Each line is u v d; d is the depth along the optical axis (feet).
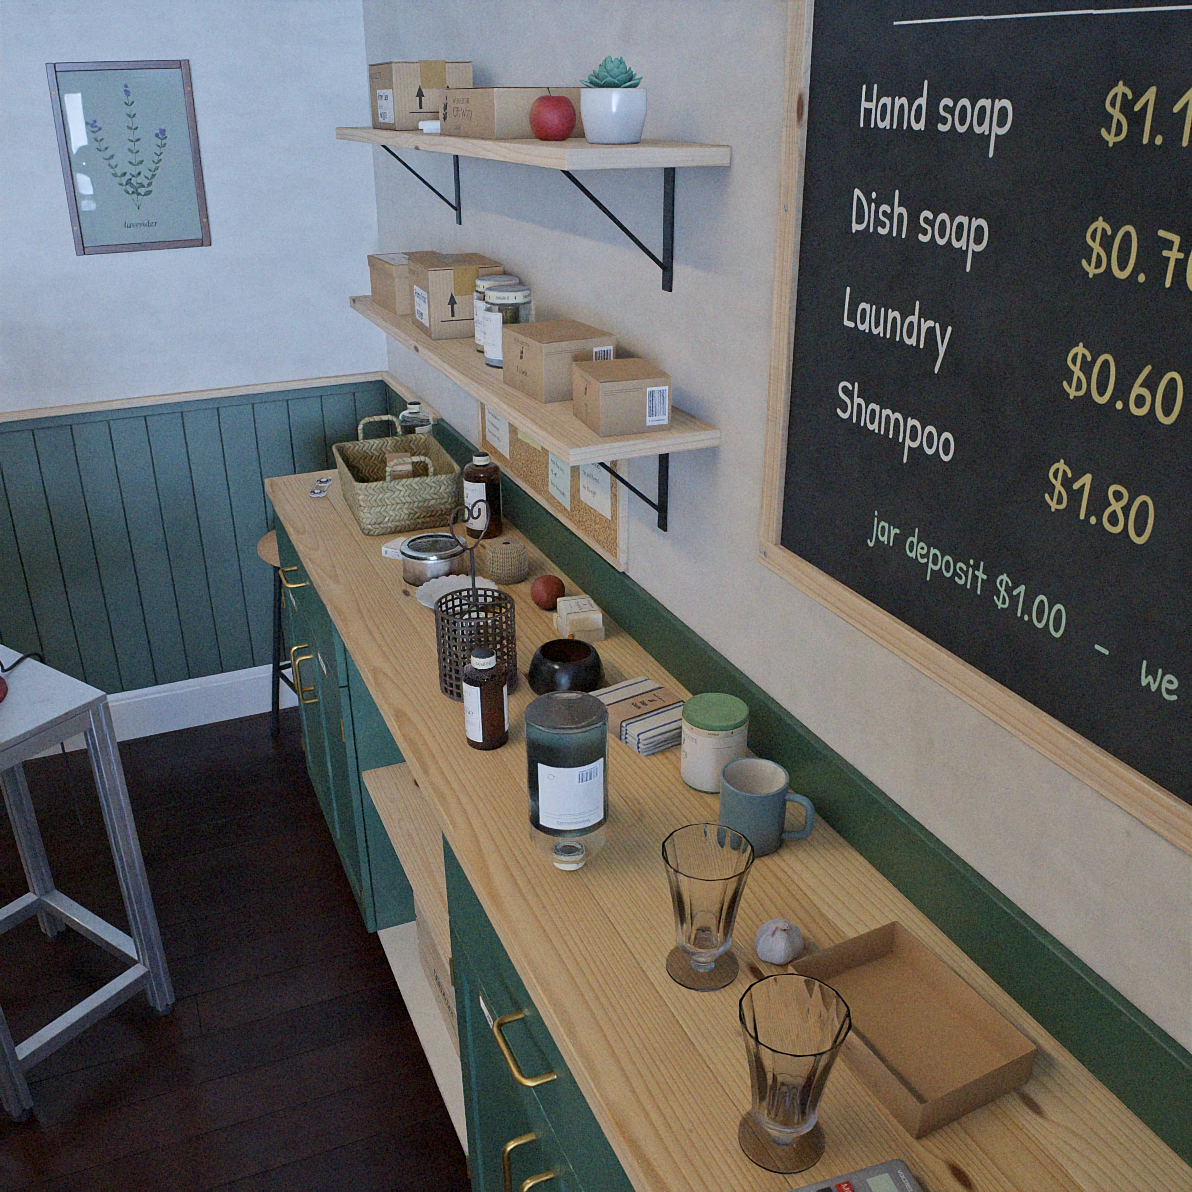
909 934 3.760
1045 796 3.442
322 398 10.409
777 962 3.786
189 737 10.912
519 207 6.718
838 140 3.750
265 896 8.742
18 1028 7.441
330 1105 6.903
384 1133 6.714
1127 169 2.718
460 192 7.706
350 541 7.464
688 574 5.477
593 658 5.495
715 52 4.428
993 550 3.414
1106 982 3.304
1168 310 2.686
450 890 4.943
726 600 5.162
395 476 7.591
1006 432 3.275
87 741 6.675
